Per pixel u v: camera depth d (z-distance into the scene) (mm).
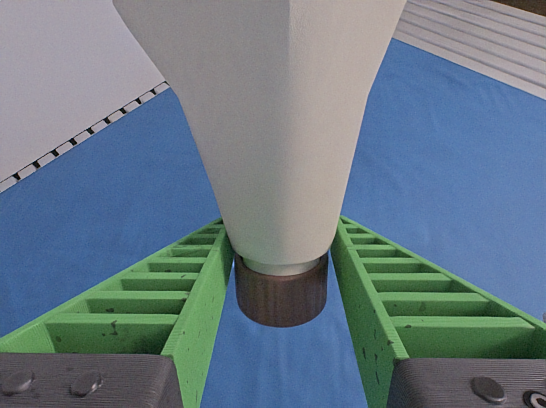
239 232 97
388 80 510
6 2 361
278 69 69
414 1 627
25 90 424
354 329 85
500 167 403
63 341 67
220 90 84
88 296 73
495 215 369
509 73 500
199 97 95
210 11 73
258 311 105
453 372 51
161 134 492
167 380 53
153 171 454
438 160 418
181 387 60
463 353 64
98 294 74
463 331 62
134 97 542
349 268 91
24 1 371
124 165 465
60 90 454
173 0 84
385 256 95
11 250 405
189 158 460
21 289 375
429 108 469
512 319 63
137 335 65
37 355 56
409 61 530
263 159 81
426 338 63
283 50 66
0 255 403
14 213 437
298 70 69
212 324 86
